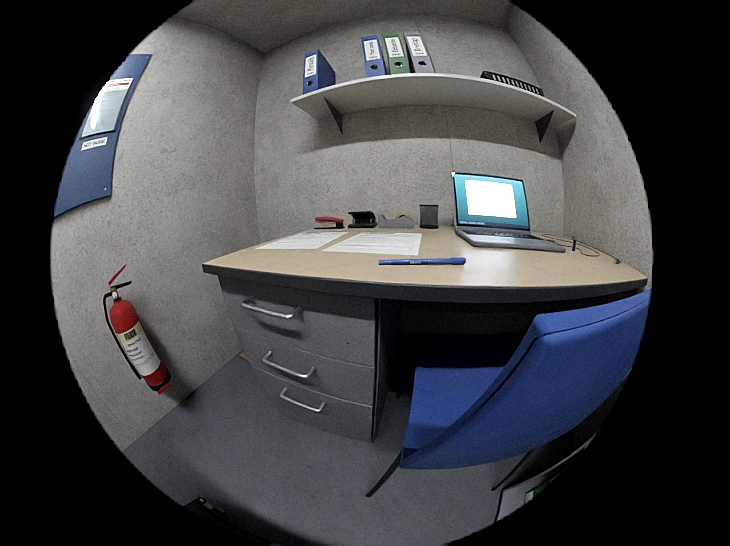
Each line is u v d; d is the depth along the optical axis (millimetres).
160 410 330
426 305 881
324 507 184
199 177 700
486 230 540
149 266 482
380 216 758
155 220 500
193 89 445
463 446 56
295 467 352
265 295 353
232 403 602
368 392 344
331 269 292
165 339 520
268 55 766
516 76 374
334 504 202
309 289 273
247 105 860
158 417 292
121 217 318
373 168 851
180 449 214
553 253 285
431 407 286
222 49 427
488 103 496
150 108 267
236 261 375
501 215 518
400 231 656
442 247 394
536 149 514
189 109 491
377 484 231
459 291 203
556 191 526
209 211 800
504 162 620
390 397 700
